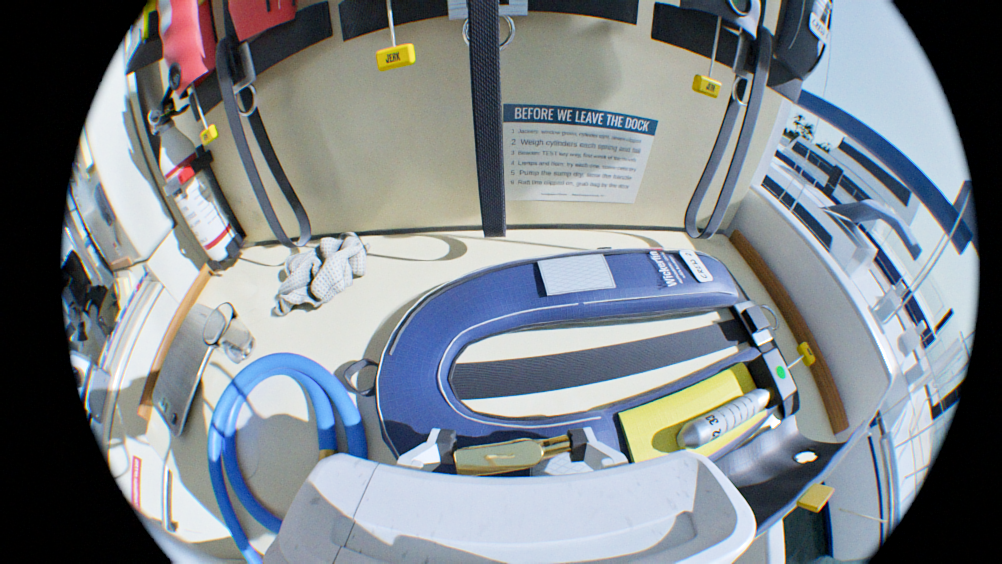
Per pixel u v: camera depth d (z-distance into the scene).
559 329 0.265
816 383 0.179
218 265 0.254
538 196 0.352
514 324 0.240
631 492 0.076
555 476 0.093
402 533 0.055
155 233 0.160
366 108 0.236
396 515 0.062
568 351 0.247
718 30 0.126
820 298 0.212
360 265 0.288
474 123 0.203
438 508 0.070
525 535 0.060
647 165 0.320
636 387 0.217
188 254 0.273
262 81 0.163
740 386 0.185
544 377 0.223
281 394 0.178
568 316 0.243
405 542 0.051
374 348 0.236
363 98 0.226
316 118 0.228
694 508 0.057
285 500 0.101
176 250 0.232
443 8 0.138
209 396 0.138
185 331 0.169
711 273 0.264
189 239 0.275
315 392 0.175
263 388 0.176
